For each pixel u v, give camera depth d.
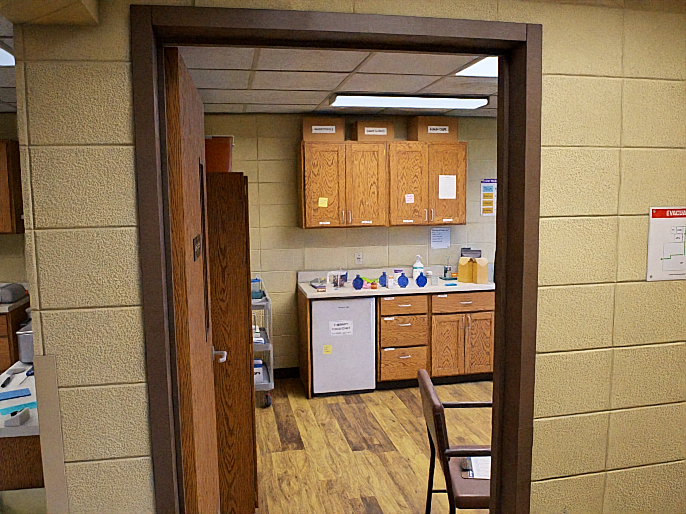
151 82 1.370
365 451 3.771
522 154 1.593
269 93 4.094
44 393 1.406
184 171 1.642
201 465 1.854
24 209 1.356
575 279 1.664
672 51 1.648
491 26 1.519
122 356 1.438
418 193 5.064
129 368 1.445
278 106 4.696
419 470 3.492
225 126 4.990
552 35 1.569
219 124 4.979
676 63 1.654
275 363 5.307
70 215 1.378
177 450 1.578
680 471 1.819
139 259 1.421
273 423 4.265
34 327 1.389
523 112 1.578
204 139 2.525
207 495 2.037
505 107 1.655
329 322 4.749
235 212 2.711
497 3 1.528
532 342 1.645
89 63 1.349
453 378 5.108
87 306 1.408
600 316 1.694
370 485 3.319
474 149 5.458
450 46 1.597
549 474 1.720
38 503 2.099
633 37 1.618
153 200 1.401
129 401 1.453
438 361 4.967
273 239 5.179
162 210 1.488
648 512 1.812
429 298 4.900
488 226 5.571
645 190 1.679
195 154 2.033
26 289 4.795
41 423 1.413
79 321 1.409
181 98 1.610
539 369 1.673
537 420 1.691
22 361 2.860
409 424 4.209
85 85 1.353
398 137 5.301
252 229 5.133
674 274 1.725
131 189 1.399
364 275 5.359
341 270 5.290
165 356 1.447
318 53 2.968
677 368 1.771
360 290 4.767
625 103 1.635
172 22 1.364
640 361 1.740
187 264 1.650
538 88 1.565
